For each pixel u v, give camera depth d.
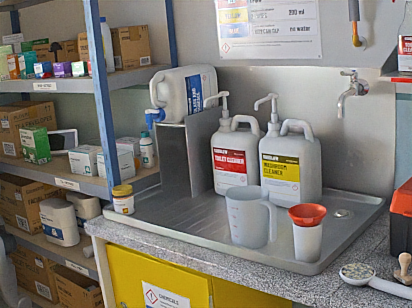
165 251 1.392
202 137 1.747
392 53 1.283
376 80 1.449
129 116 2.249
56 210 2.242
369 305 1.013
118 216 1.596
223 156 1.681
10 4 2.572
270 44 1.662
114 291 1.733
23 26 2.636
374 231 1.356
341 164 1.614
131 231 1.531
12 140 2.349
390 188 1.518
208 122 1.762
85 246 2.284
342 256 1.240
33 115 2.406
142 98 2.158
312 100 1.618
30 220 2.430
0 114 2.358
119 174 1.785
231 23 1.740
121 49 1.849
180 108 1.664
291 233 1.396
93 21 1.606
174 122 1.695
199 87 1.715
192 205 1.684
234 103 1.835
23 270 2.660
